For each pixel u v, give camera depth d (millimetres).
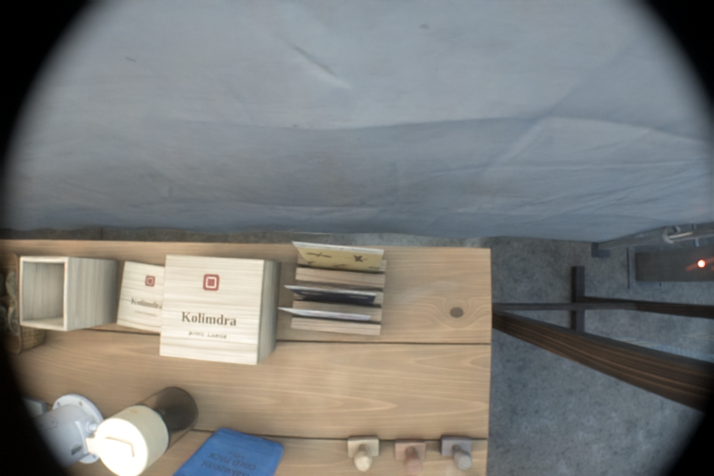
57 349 490
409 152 425
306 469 479
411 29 209
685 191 560
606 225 940
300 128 338
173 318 411
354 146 393
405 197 683
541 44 226
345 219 943
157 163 503
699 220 743
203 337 410
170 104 298
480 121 350
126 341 492
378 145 394
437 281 502
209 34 195
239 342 409
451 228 1036
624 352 281
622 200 659
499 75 267
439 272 503
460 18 201
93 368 488
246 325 411
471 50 234
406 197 683
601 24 197
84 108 307
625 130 353
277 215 911
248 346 409
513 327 528
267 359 492
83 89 266
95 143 410
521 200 676
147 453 351
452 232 1111
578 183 547
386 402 488
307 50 221
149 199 720
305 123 328
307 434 483
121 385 487
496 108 322
